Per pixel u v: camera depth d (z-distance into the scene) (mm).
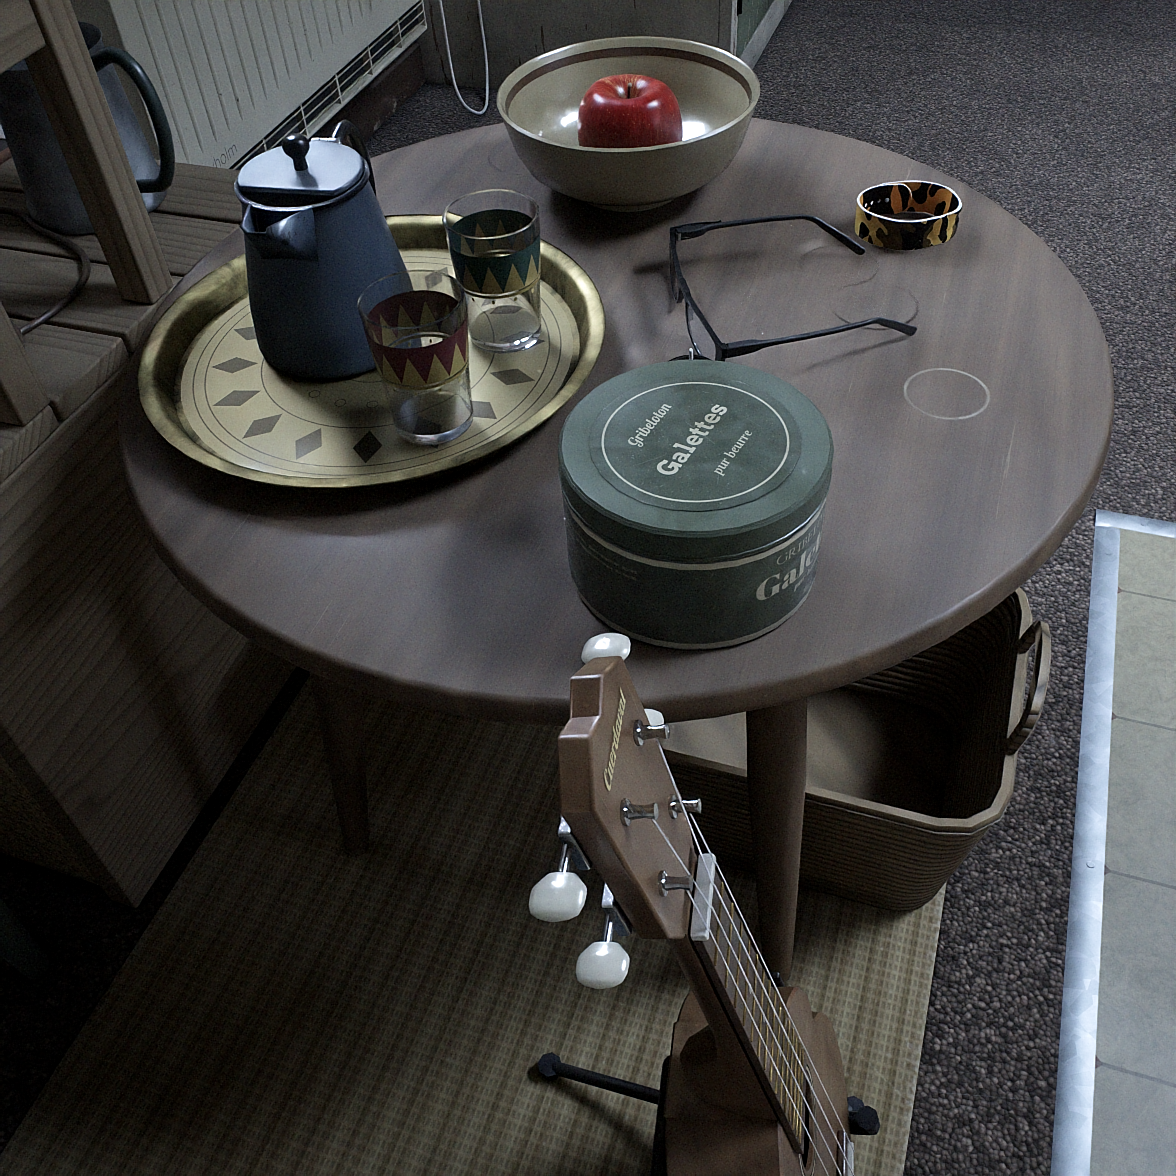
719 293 738
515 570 575
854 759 1008
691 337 698
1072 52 2009
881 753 1010
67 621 801
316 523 607
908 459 617
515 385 676
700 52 838
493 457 637
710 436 518
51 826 883
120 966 921
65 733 824
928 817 775
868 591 553
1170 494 1232
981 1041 845
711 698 517
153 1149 818
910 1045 841
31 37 673
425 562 583
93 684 842
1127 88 1902
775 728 680
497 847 973
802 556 515
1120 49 2007
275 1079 848
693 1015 592
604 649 409
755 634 531
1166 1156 784
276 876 964
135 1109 838
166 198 929
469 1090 835
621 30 1877
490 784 1017
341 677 544
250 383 691
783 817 734
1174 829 955
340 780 892
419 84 2043
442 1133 816
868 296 726
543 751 1038
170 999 895
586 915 925
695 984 454
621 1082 804
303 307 654
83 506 792
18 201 939
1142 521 1203
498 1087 836
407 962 906
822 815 813
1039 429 629
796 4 2224
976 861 946
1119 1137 794
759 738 692
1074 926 901
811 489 490
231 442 653
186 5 1271
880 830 802
